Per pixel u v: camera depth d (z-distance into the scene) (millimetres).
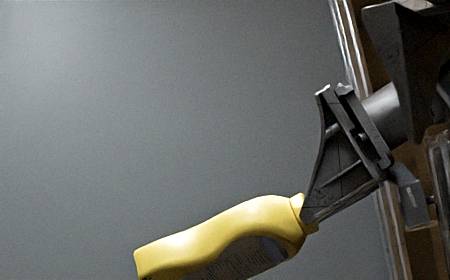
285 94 1346
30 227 1174
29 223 1175
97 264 1178
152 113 1281
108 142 1248
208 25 1356
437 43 464
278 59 1365
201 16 1358
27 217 1178
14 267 1147
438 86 695
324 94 729
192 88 1311
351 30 1388
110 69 1290
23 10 1289
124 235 1203
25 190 1191
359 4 6280
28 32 1278
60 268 1162
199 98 1308
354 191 699
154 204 1231
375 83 6694
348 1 1401
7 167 1197
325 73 1376
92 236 1191
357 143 738
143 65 1305
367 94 1350
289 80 1356
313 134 1332
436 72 451
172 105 1293
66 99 1256
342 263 1265
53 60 1273
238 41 1359
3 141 1209
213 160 1277
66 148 1229
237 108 1317
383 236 1287
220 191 1262
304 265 1250
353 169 717
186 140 1279
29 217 1179
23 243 1163
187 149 1274
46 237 1174
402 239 1272
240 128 1307
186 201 1244
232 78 1333
